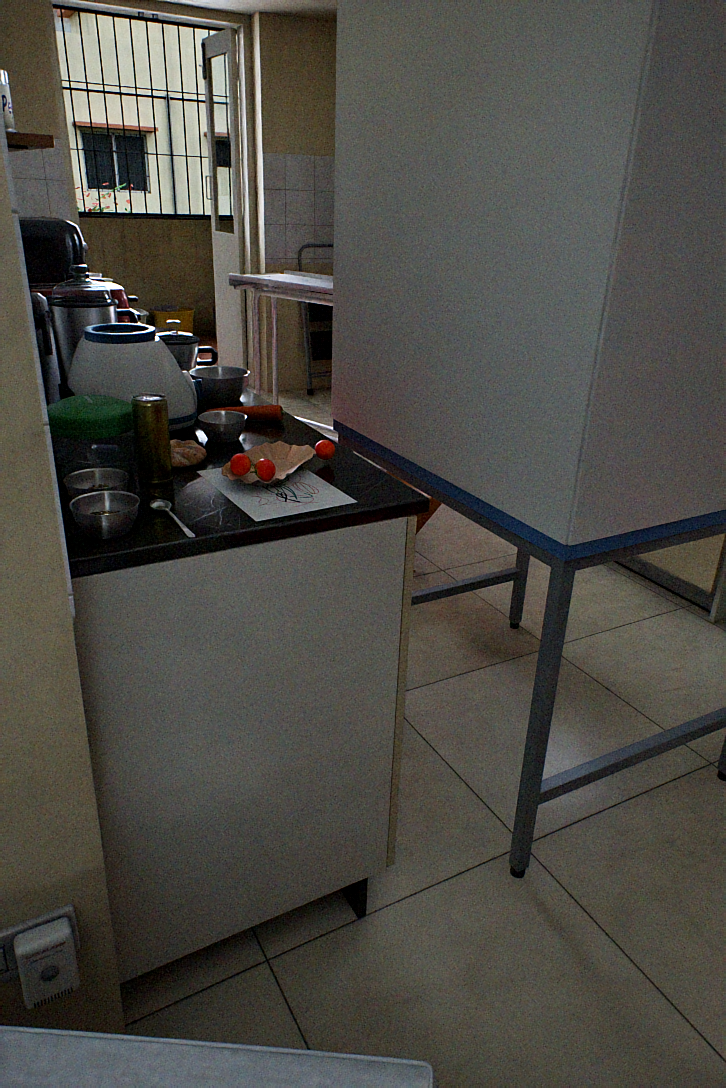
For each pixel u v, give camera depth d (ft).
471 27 4.168
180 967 4.662
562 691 7.344
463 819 5.809
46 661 2.983
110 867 3.880
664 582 9.334
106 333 4.514
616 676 7.607
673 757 6.541
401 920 4.999
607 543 4.394
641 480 4.300
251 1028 4.346
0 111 2.278
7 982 3.472
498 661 7.775
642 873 5.417
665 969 4.764
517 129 3.997
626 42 3.357
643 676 7.624
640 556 9.290
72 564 3.194
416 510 3.960
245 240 16.687
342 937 4.874
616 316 3.750
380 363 5.576
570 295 3.871
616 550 4.509
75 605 3.268
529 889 5.255
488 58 4.095
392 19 4.757
